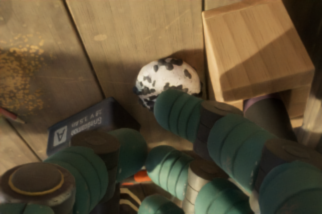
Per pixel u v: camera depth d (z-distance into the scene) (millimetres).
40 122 430
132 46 352
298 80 269
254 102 280
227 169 162
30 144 464
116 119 390
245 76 271
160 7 319
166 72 352
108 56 358
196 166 196
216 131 169
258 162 143
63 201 138
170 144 509
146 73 357
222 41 298
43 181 138
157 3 315
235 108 189
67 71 368
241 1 324
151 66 357
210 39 303
